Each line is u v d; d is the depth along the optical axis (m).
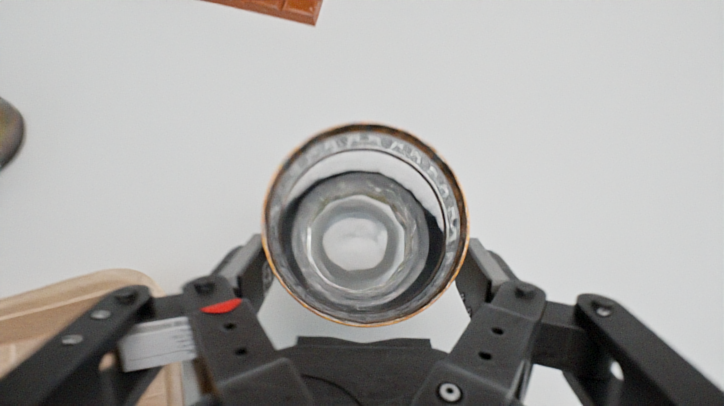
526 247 0.230
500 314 0.081
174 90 0.239
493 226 0.232
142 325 0.092
